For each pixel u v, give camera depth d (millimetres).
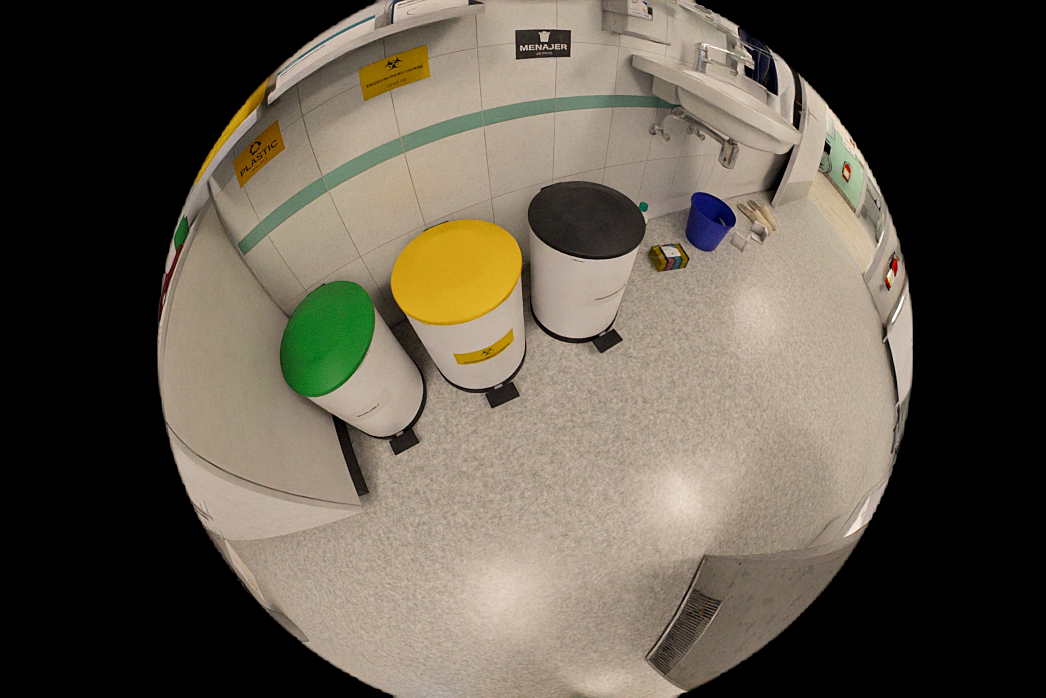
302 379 559
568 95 651
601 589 714
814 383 983
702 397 985
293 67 123
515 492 865
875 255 1031
